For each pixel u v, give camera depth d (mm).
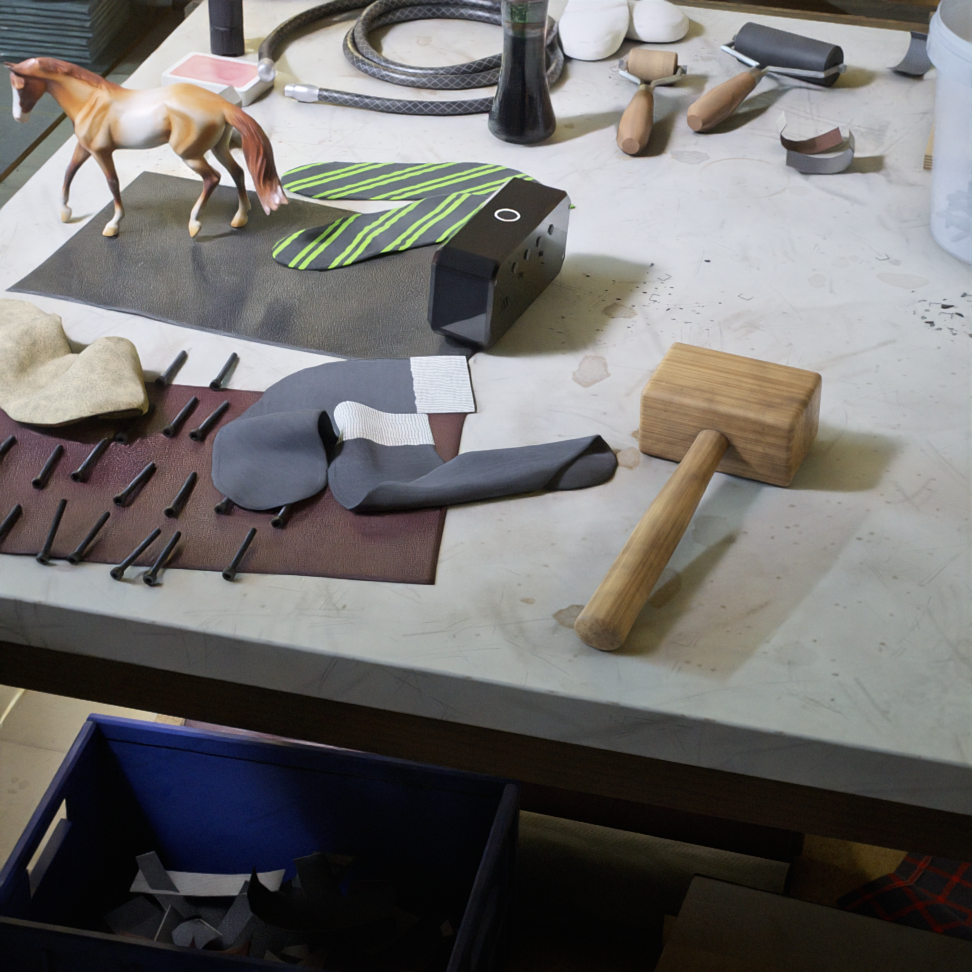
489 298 1843
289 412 1748
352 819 2195
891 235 2059
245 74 2278
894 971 1987
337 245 2019
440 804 2163
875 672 1549
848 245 2043
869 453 1769
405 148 2187
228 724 1695
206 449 1755
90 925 2235
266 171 1989
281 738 2367
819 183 2141
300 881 2170
